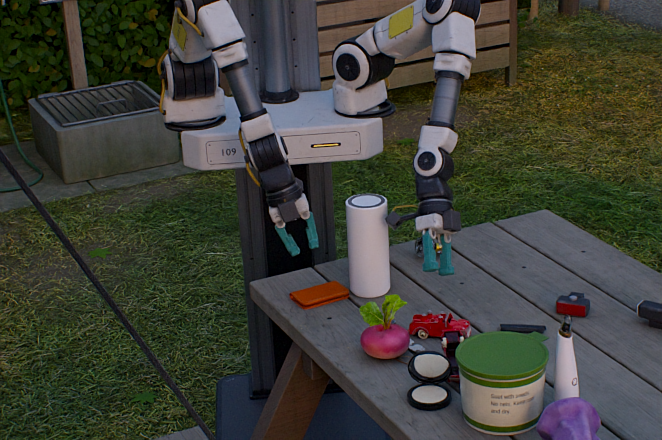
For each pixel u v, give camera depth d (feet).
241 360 12.718
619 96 19.824
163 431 11.678
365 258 8.366
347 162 17.740
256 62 9.517
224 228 15.897
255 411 10.378
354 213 8.271
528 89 20.386
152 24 20.031
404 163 17.438
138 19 19.800
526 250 9.050
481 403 6.872
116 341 13.288
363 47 8.836
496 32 20.146
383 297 8.482
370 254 8.354
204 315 13.748
